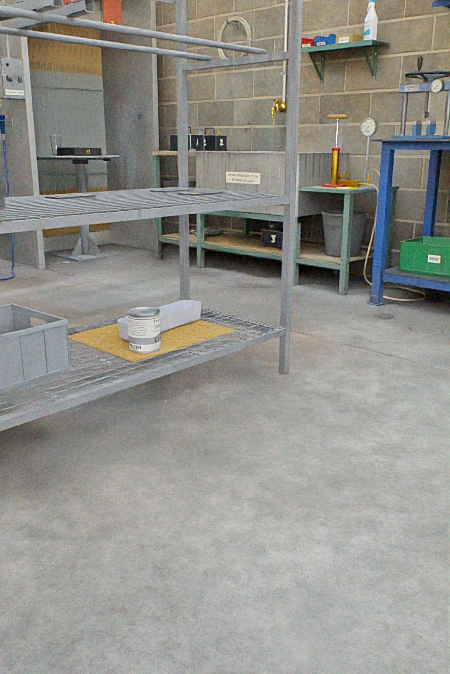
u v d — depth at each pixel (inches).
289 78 85.46
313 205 156.86
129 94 201.45
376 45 153.92
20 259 186.45
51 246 207.16
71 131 205.15
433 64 146.44
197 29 193.61
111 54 203.37
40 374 72.59
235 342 88.48
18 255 186.77
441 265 133.48
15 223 59.87
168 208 73.43
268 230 168.92
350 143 165.62
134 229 214.16
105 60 206.04
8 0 162.30
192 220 212.98
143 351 82.59
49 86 195.22
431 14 144.48
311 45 159.94
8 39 166.12
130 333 82.69
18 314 80.21
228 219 201.43
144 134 200.53
